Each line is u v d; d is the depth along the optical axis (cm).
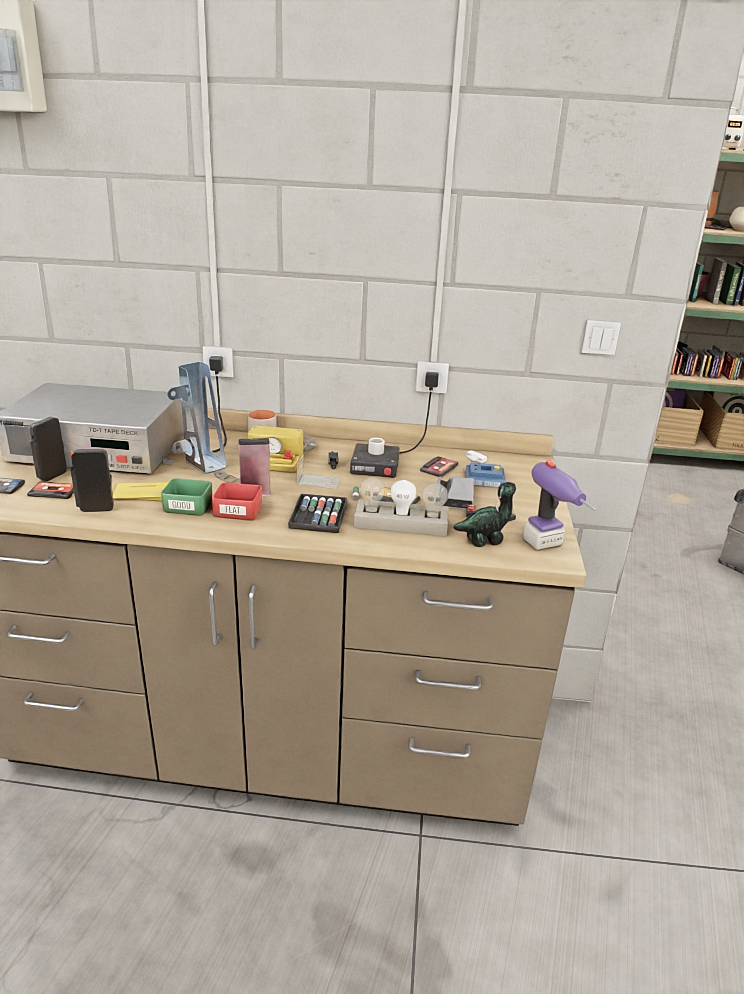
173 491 172.3
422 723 177.0
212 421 187.1
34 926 169.0
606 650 269.4
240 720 183.5
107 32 168.8
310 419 206.7
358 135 173.4
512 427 203.2
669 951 169.8
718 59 157.7
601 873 187.9
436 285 187.8
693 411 406.5
